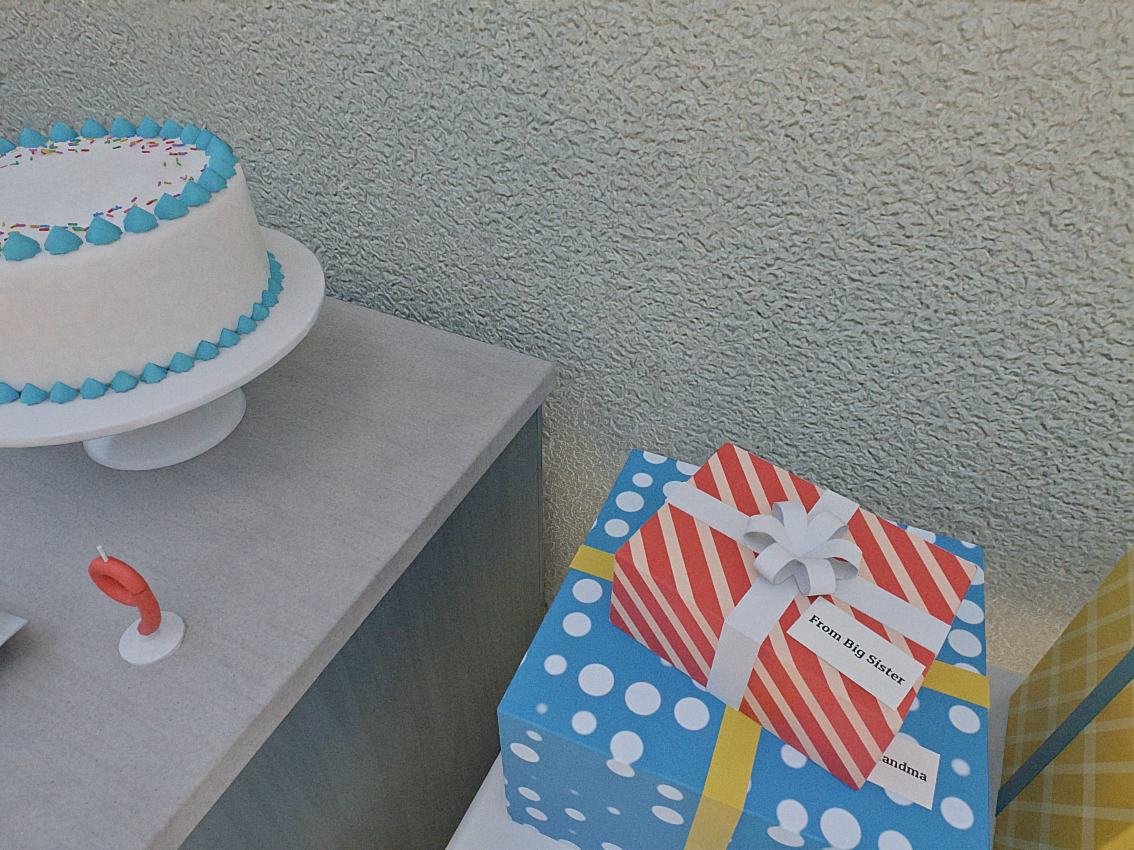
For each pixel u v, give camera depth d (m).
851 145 0.508
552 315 0.718
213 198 0.460
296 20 0.645
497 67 0.589
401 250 0.755
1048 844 0.427
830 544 0.407
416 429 0.594
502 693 0.872
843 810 0.379
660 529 0.436
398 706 0.611
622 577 0.429
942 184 0.497
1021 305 0.520
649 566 0.414
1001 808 0.522
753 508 0.450
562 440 0.818
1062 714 0.481
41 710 0.403
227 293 0.480
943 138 0.480
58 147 0.521
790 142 0.524
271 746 0.454
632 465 0.580
